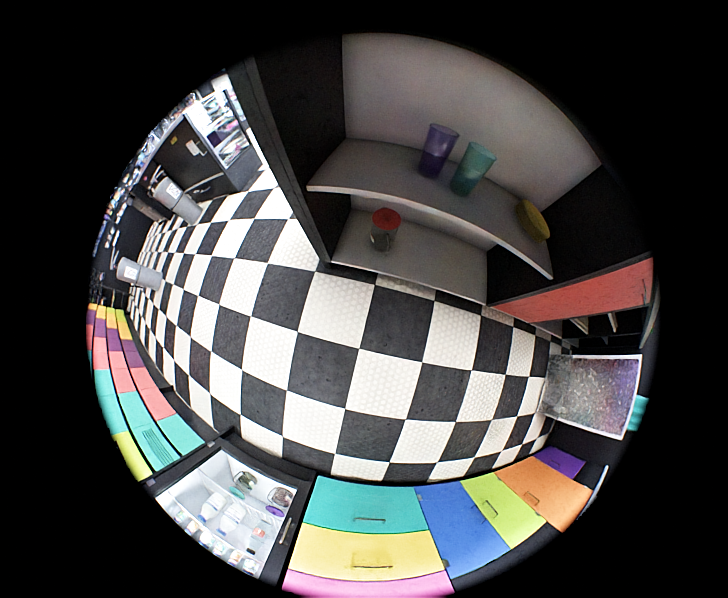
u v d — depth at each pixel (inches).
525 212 10.07
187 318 25.80
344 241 26.05
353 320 28.44
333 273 29.23
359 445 25.59
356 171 11.13
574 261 7.82
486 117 4.71
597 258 4.36
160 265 26.22
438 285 26.01
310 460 24.35
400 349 28.28
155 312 24.10
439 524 10.06
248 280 28.16
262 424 24.70
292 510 10.49
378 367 27.71
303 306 28.23
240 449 19.17
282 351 27.04
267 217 30.15
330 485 19.14
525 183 9.78
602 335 11.60
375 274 29.62
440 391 27.71
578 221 5.84
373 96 5.90
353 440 25.69
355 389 27.03
